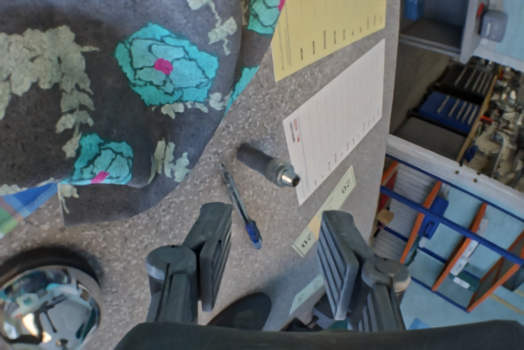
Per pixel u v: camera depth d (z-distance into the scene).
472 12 0.993
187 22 0.112
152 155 0.171
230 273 0.335
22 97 0.087
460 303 2.436
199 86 0.151
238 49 0.137
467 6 1.033
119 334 0.243
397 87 3.096
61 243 0.169
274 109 0.267
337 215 0.120
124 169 0.136
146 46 0.129
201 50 0.128
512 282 1.738
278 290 0.466
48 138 0.097
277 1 0.143
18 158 0.087
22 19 0.081
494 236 2.065
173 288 0.071
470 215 2.162
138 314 0.251
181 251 0.086
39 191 0.146
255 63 0.174
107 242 0.197
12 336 0.122
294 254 0.444
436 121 3.462
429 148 3.165
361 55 0.338
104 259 0.200
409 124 3.514
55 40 0.094
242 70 0.175
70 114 0.105
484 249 2.223
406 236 2.967
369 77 0.376
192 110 0.164
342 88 0.336
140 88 0.150
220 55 0.132
